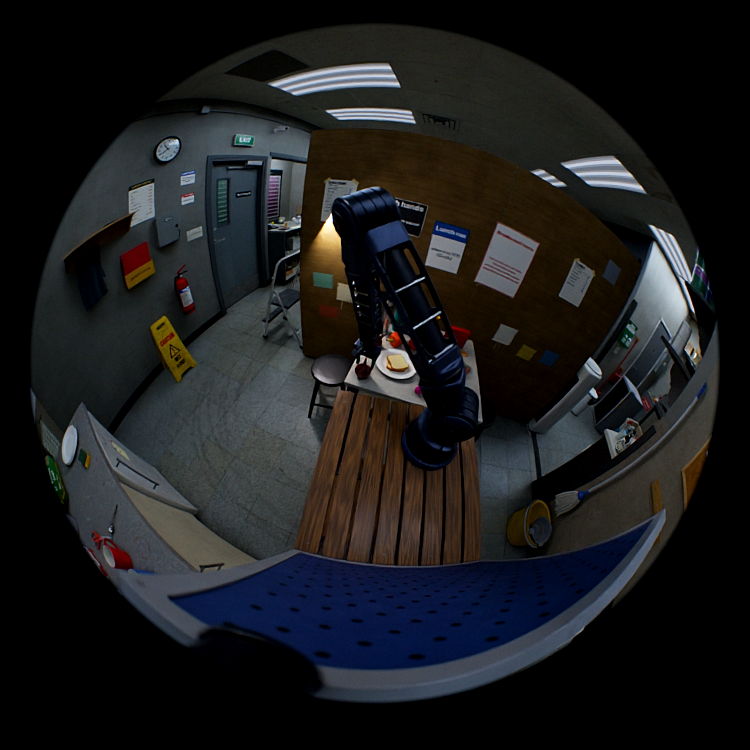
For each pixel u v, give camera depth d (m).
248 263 2.519
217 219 1.628
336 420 0.727
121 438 0.883
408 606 0.115
